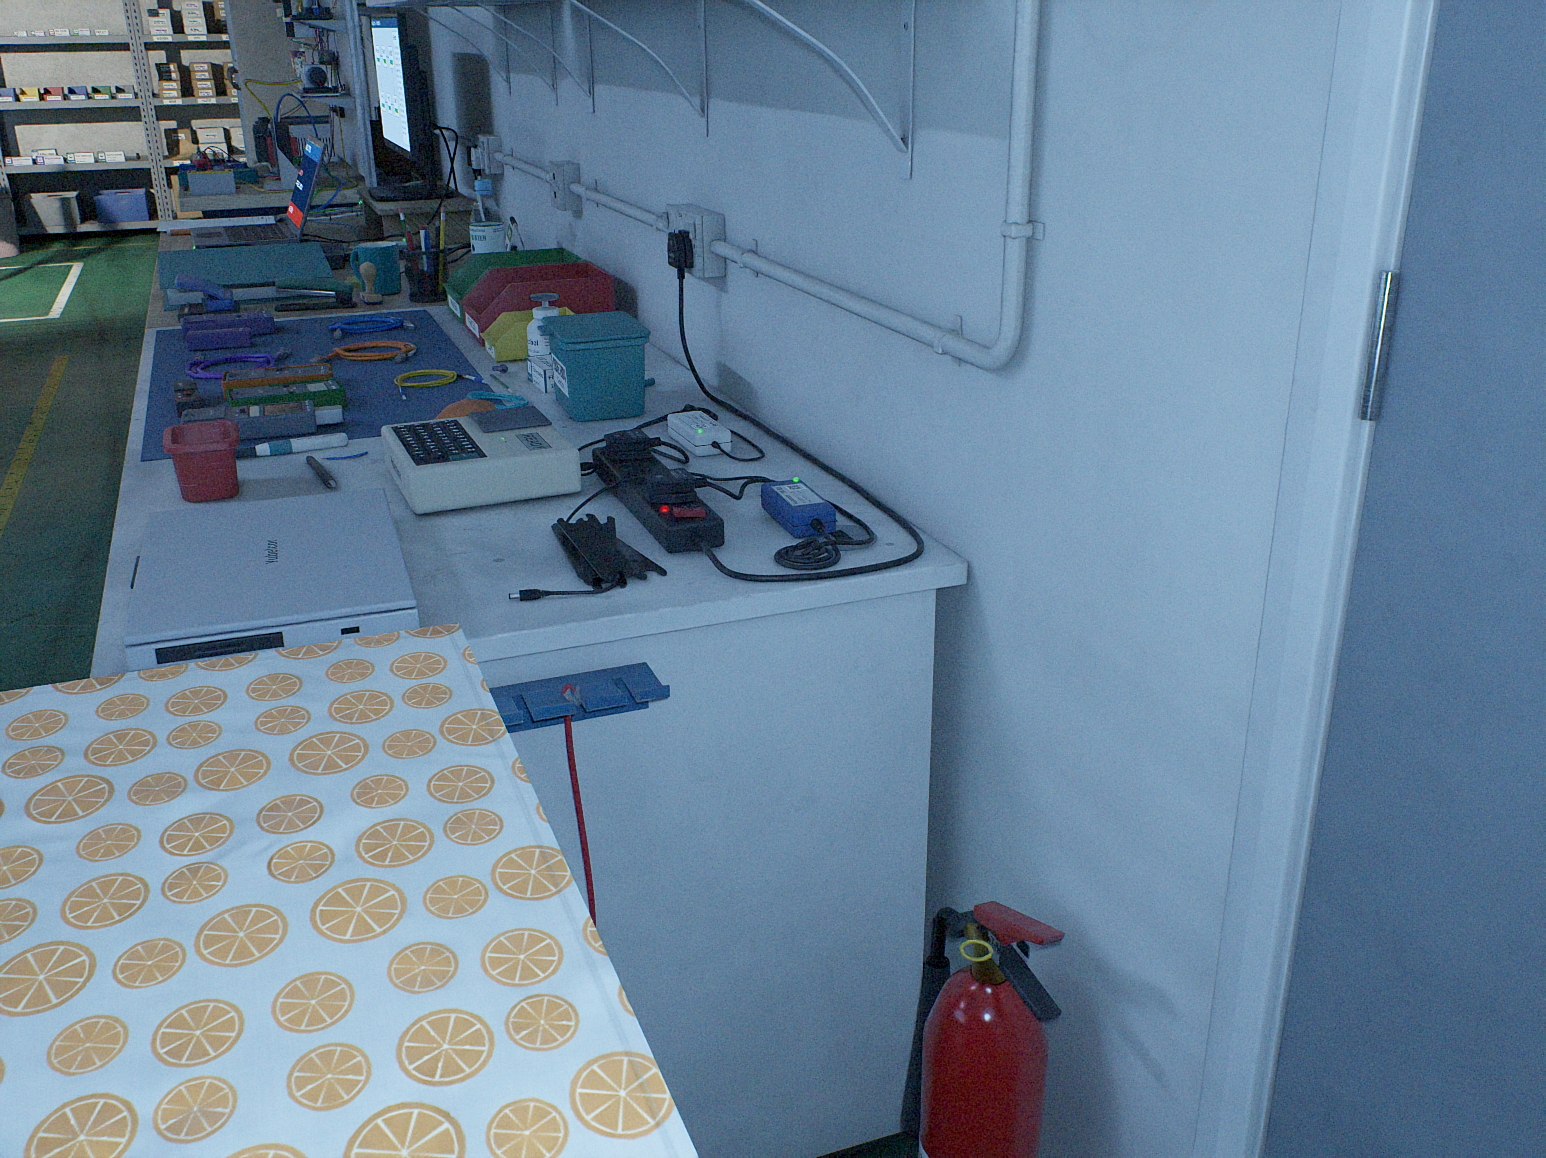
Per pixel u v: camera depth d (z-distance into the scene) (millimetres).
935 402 1408
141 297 6958
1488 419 783
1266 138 913
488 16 3244
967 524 1381
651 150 2193
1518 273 751
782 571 1360
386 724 762
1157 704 1120
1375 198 820
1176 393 1040
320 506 1450
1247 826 1012
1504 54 740
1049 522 1235
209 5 9045
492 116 3373
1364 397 855
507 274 2467
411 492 1509
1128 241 1068
